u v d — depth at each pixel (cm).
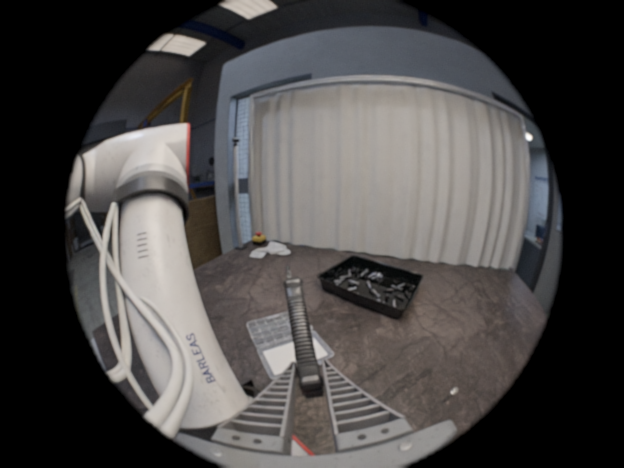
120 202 13.9
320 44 106.2
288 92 102.4
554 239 63.0
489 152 68.5
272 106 109.1
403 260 104.2
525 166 56.6
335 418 7.3
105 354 21.8
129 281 10.9
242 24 287.5
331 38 100.8
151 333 9.8
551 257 67.8
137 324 9.7
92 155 10.0
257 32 355.9
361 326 57.3
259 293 75.3
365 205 109.0
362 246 116.7
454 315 54.9
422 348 44.2
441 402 24.5
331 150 105.9
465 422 14.3
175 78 393.8
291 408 9.1
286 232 131.6
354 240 116.0
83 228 335.1
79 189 7.6
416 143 86.6
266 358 43.7
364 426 6.4
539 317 29.7
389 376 37.2
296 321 17.4
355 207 110.7
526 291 51.6
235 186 109.1
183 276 15.0
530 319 33.5
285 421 6.8
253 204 131.1
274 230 136.0
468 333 44.3
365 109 91.5
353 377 38.5
